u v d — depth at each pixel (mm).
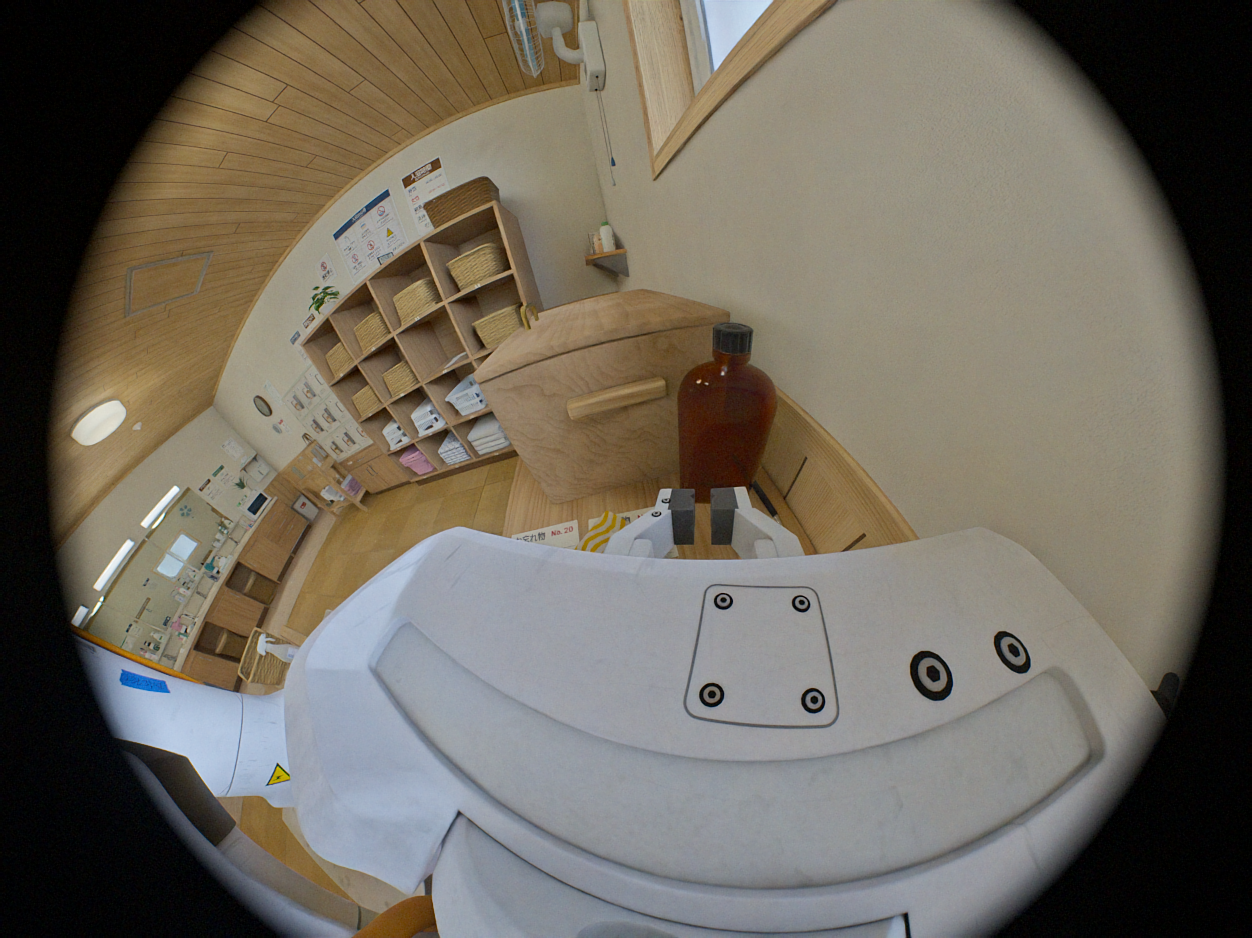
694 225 266
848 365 135
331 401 918
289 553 1066
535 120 460
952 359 55
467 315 1045
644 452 294
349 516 1546
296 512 1399
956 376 55
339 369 785
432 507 1459
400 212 569
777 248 153
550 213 910
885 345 97
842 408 154
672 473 336
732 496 82
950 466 68
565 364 195
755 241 174
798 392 208
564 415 232
